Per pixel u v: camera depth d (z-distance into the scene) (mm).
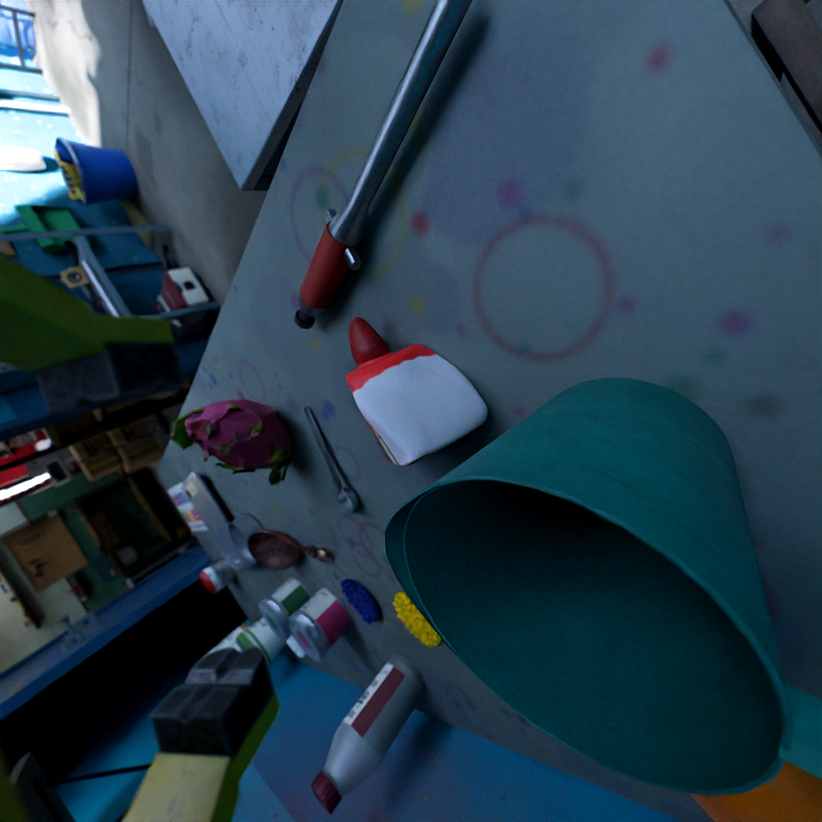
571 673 157
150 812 69
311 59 313
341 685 697
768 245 136
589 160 159
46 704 1448
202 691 81
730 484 129
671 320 163
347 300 285
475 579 181
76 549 4929
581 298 182
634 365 179
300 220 282
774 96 122
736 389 158
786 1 310
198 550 1639
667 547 86
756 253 138
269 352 389
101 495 5252
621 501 95
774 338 144
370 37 196
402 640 465
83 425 2321
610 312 176
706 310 154
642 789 295
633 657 153
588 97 151
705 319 155
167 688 1235
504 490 206
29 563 4612
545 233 180
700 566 86
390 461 332
